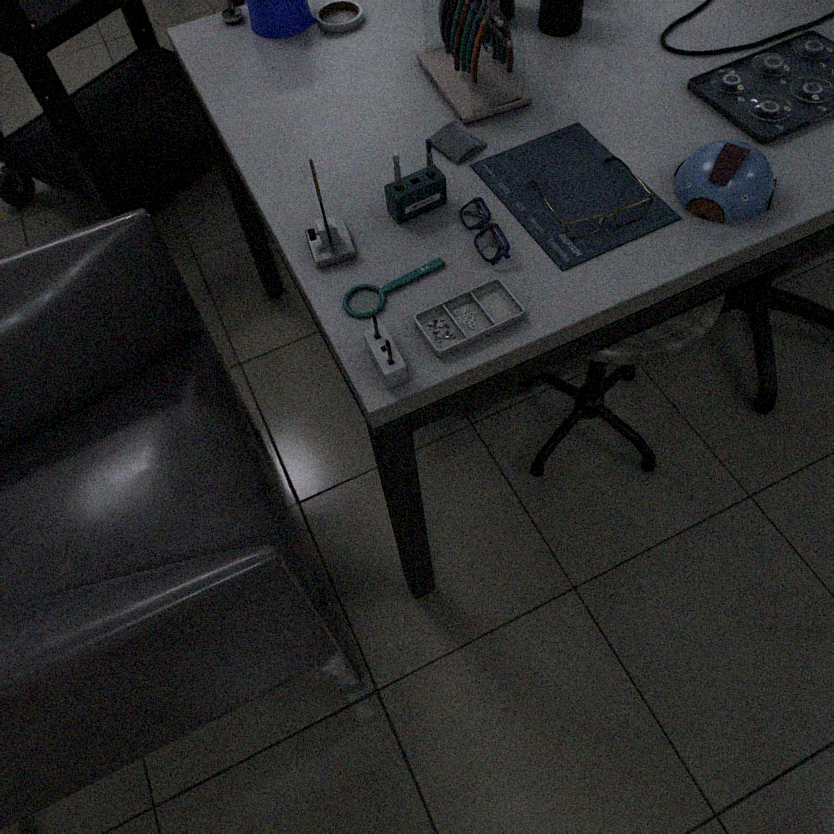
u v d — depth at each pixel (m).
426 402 0.893
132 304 1.184
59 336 1.127
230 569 0.794
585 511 1.574
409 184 1.007
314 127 1.179
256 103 1.230
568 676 1.385
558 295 0.937
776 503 1.552
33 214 2.281
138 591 0.795
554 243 0.986
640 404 1.718
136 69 2.359
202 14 2.910
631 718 1.335
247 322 1.958
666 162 1.067
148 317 1.221
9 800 0.951
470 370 0.882
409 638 1.448
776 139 1.076
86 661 0.767
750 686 1.351
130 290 1.171
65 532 1.080
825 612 1.416
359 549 1.563
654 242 0.977
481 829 1.254
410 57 1.274
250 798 1.308
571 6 1.232
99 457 1.158
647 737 1.315
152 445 1.170
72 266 1.118
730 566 1.482
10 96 2.674
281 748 1.351
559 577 1.496
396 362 0.852
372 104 1.203
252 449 1.251
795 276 1.909
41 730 0.830
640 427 1.683
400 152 1.127
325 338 0.965
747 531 1.521
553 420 1.711
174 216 2.226
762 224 0.981
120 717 0.905
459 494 1.620
